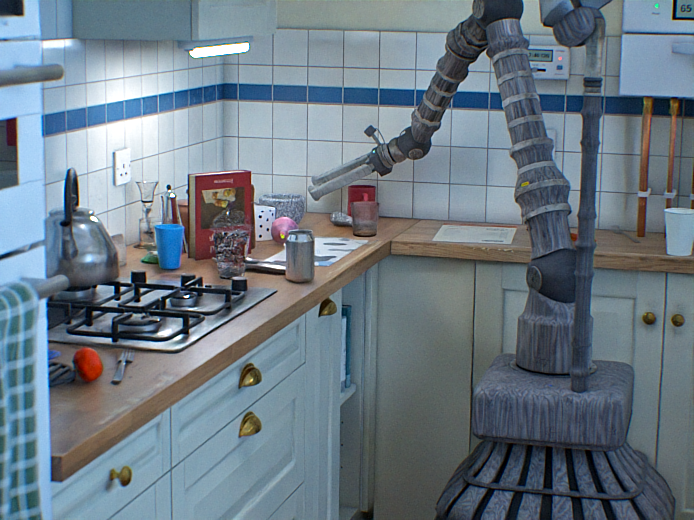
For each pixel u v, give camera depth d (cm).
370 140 428.8
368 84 426.0
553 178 352.7
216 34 342.8
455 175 423.8
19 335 185.0
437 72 390.8
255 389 305.8
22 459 188.0
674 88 374.3
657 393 384.2
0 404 179.4
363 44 424.3
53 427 225.1
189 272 345.8
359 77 426.3
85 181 352.3
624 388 345.4
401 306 399.2
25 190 199.1
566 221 354.6
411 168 426.9
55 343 276.8
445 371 399.1
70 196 302.9
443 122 422.0
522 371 353.5
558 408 338.5
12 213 196.0
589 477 345.1
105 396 242.2
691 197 397.9
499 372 354.3
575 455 347.1
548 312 349.7
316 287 331.0
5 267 195.2
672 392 383.0
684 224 374.0
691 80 372.8
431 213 427.7
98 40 354.0
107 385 248.8
